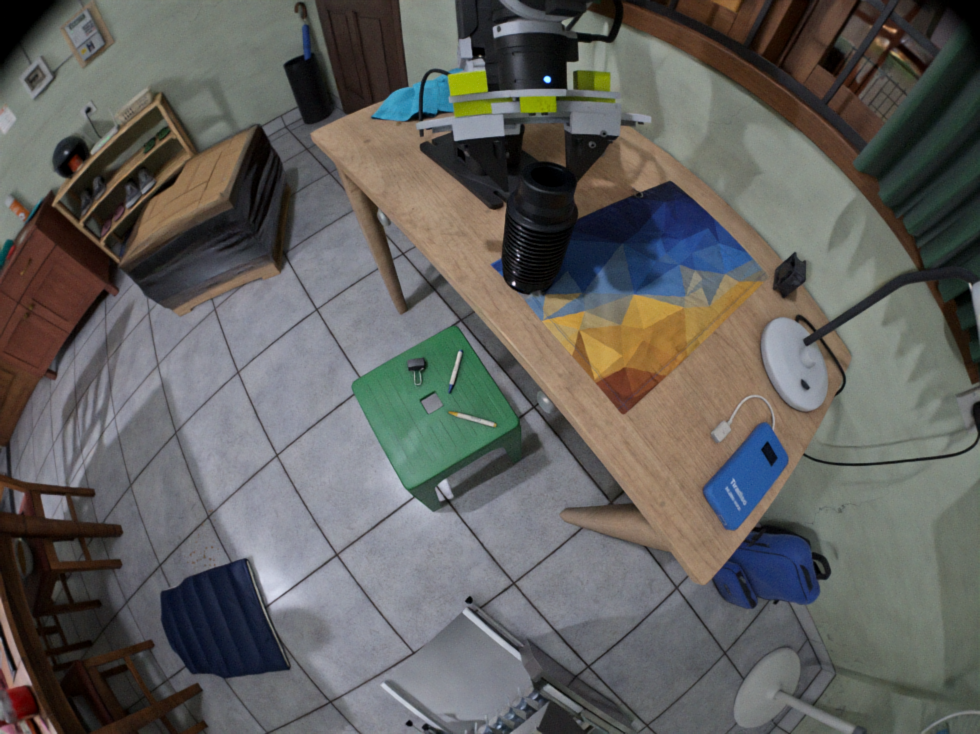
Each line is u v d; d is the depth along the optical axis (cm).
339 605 96.0
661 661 96.8
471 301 39.8
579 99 20.5
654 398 38.0
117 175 77.6
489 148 24.2
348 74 112.9
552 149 47.4
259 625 88.5
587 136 22.8
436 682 90.4
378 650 93.5
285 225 126.5
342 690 88.7
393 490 105.6
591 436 36.6
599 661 96.5
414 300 120.6
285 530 100.0
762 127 32.7
